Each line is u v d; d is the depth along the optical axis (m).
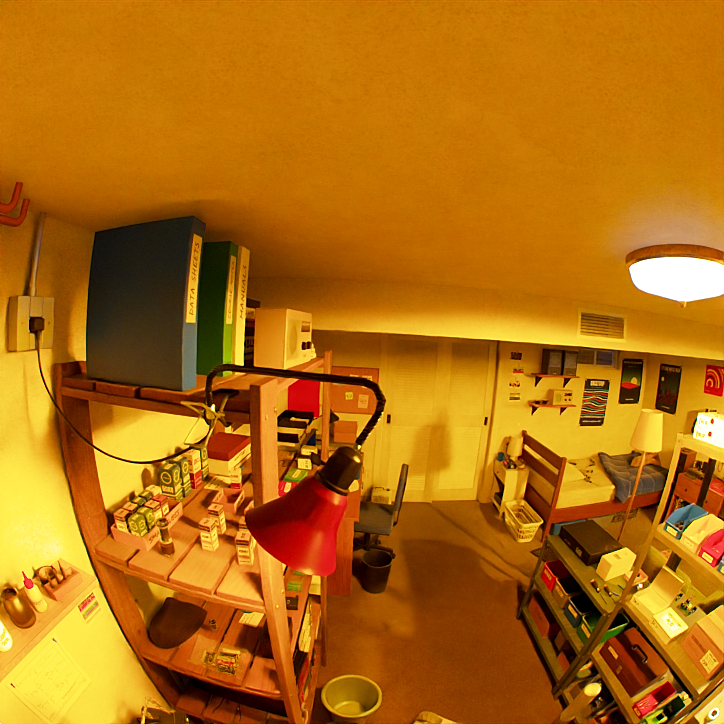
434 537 3.014
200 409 0.502
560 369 3.419
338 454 0.376
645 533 2.488
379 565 2.357
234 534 0.756
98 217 0.517
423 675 1.372
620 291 1.038
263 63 0.197
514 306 1.454
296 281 1.469
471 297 1.457
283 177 0.440
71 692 0.243
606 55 0.130
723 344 1.423
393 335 3.646
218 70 0.197
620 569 1.206
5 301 0.369
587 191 0.369
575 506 2.732
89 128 0.227
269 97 0.248
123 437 0.775
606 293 1.133
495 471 3.604
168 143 0.307
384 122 0.295
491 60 0.180
